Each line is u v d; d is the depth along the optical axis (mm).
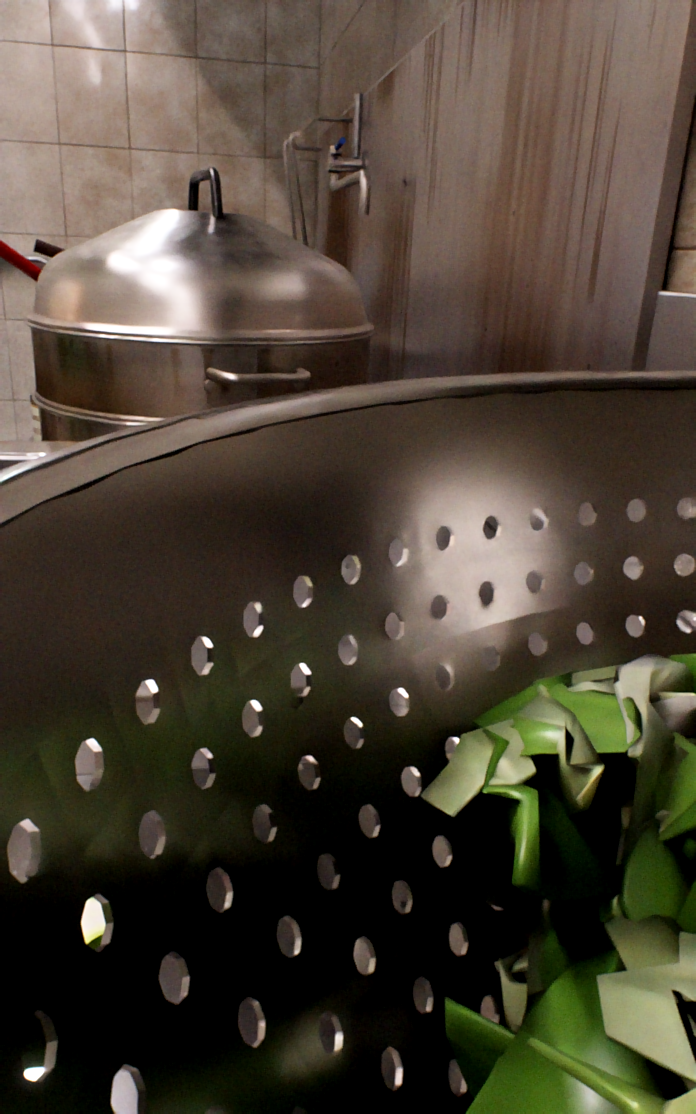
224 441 109
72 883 74
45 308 769
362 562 134
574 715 107
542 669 159
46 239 2440
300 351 748
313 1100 93
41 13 2242
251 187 2478
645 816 105
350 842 118
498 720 118
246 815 104
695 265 600
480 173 996
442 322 1162
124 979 77
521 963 117
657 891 102
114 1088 137
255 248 755
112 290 714
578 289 744
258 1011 93
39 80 2296
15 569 73
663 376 169
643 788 103
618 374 167
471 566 153
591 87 712
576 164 743
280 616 118
